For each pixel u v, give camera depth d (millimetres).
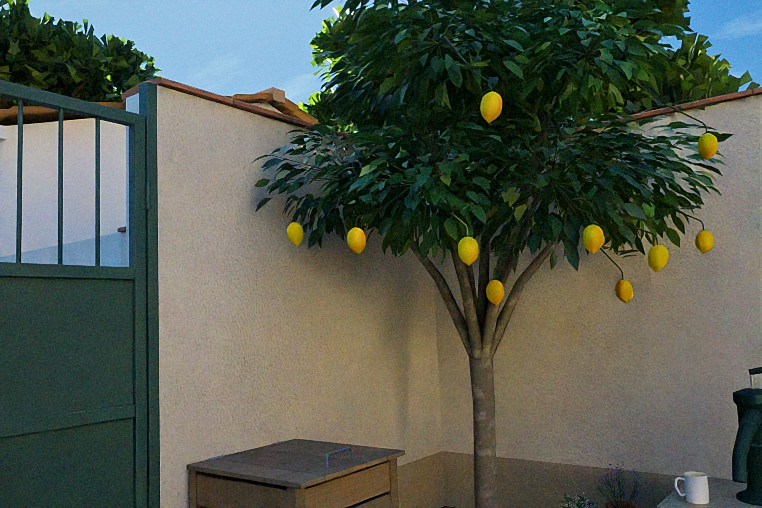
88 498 1957
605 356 2962
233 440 2380
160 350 2177
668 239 2824
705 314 2720
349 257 2998
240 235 2496
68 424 1916
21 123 1899
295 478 1939
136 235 2148
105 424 2020
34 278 1892
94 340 2017
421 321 3414
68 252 3977
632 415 2877
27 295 1872
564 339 3083
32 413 1853
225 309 2407
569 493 3030
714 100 2717
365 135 2106
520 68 2073
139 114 2199
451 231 2039
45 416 1877
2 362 1803
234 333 2430
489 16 2229
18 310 1849
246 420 2437
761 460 2291
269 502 1968
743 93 2653
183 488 2197
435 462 3396
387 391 3130
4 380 1803
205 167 2394
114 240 3670
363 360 3009
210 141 2424
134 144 2174
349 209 2237
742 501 2312
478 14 2222
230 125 2507
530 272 2681
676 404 2770
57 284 1943
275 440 2541
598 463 2956
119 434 2054
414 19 2324
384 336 3152
